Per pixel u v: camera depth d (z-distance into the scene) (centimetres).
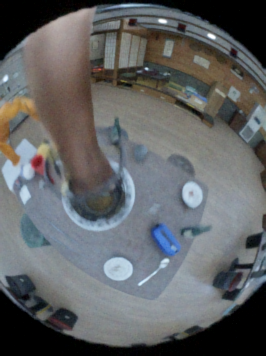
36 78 6.4
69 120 15.2
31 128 176.9
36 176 57.2
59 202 52.7
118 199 62.4
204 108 230.1
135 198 58.5
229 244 104.8
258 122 160.9
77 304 54.8
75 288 70.2
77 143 20.4
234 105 224.2
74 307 49.6
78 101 13.8
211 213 129.9
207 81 230.5
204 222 123.6
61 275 75.8
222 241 108.7
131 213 54.8
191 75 249.7
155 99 258.0
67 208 51.7
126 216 53.8
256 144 240.9
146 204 57.6
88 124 19.5
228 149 206.9
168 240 41.4
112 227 50.7
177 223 53.9
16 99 26.4
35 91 8.2
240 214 129.9
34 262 73.2
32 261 72.8
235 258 88.4
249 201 144.4
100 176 33.9
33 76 5.9
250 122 194.1
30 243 55.7
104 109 210.4
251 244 82.5
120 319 47.5
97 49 233.3
